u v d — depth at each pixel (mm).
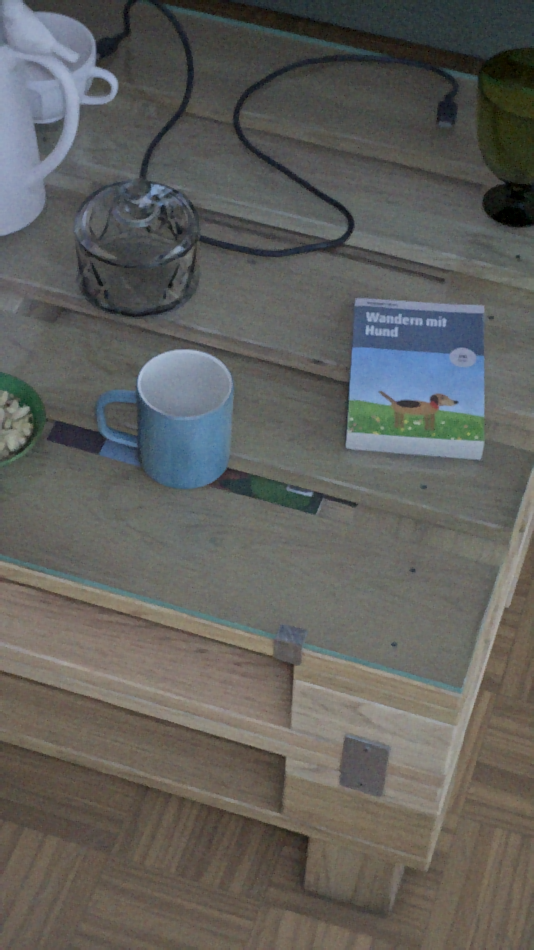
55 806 1937
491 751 2002
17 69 1789
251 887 1886
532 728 2023
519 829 1941
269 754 1830
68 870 1890
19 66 1792
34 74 2042
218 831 1926
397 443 1714
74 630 1740
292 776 1730
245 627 1591
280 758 1828
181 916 1862
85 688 1734
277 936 1852
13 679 1875
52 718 1847
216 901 1874
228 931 1853
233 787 1805
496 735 2015
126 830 1922
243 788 1804
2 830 1916
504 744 2008
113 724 1846
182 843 1915
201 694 1699
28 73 2041
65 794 1947
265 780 1811
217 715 1697
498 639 2098
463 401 1737
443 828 1938
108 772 1830
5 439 1685
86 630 1740
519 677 2065
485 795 1966
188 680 1709
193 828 1927
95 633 1738
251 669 1719
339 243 1899
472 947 1852
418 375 1758
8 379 1732
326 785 1723
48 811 1933
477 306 1818
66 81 1766
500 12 2491
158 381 1677
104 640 1734
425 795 1683
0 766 1965
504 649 2089
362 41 2804
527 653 2087
